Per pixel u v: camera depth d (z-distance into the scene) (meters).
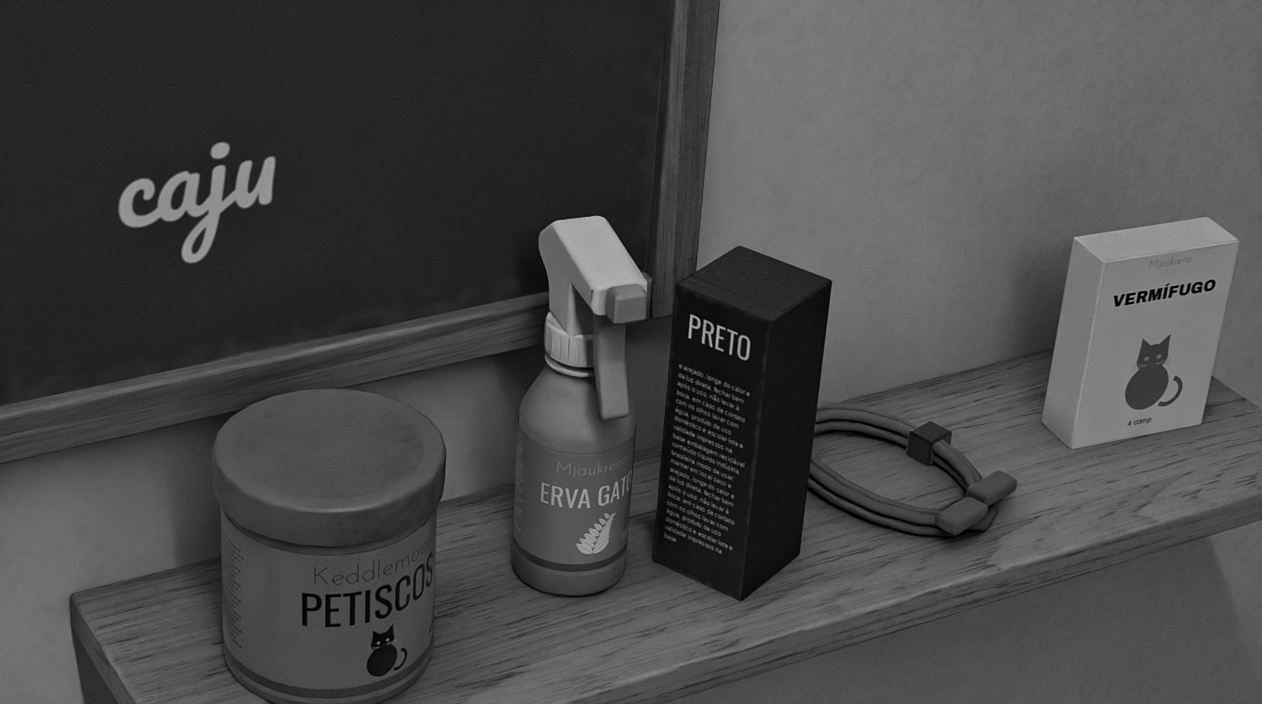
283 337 0.983
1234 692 1.470
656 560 1.048
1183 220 1.150
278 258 0.964
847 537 1.077
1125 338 1.135
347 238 0.977
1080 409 1.145
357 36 0.936
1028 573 1.075
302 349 0.984
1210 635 1.430
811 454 1.111
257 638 0.936
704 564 1.033
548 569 1.016
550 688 0.969
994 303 1.205
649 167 1.038
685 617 1.017
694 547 1.032
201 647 0.977
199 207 0.935
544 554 1.014
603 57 0.999
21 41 0.867
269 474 0.915
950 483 1.122
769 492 1.015
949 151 1.142
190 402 0.966
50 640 1.010
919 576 1.055
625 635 1.003
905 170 1.133
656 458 1.123
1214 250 1.131
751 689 1.246
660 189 1.039
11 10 0.860
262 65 0.921
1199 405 1.177
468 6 0.955
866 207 1.131
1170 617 1.402
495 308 1.025
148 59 0.896
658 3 1.001
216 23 0.903
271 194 0.949
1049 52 1.145
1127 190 1.217
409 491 0.911
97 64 0.886
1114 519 1.105
